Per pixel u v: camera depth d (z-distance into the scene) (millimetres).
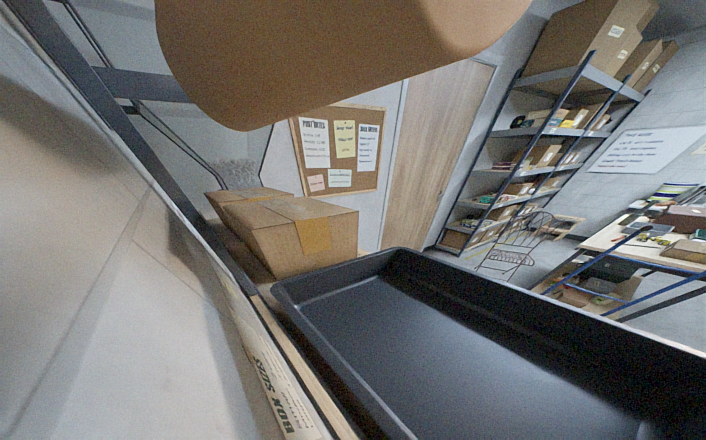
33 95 165
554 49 1344
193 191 1009
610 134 2415
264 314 734
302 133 1067
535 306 168
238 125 296
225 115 271
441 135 1581
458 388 141
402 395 138
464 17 85
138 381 73
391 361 161
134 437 59
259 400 173
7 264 58
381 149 1378
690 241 1143
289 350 595
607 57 1378
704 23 1761
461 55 97
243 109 228
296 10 96
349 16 87
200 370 117
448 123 1532
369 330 190
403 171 1645
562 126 1723
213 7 124
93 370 61
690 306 1831
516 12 95
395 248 255
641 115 2236
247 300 788
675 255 1083
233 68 164
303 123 1037
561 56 1336
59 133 162
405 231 2327
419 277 257
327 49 108
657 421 120
